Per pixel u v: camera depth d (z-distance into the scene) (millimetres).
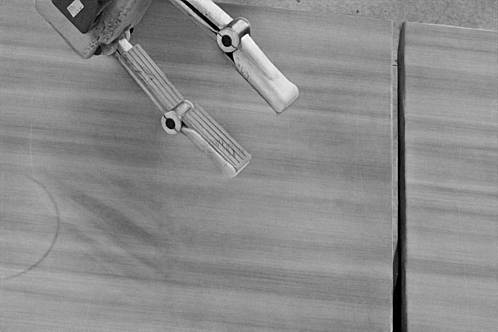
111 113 1235
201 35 1300
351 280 1146
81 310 1110
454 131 1251
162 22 1306
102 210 1171
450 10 2590
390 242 1173
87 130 1221
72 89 1248
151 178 1195
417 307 1135
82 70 1263
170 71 1270
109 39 1079
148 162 1205
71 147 1209
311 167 1215
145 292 1125
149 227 1164
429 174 1219
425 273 1156
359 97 1268
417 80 1285
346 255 1161
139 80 1095
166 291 1127
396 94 2454
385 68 1291
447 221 1190
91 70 1264
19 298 1113
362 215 1187
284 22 1318
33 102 1236
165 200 1182
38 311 1107
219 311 1119
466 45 1317
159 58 1279
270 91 1044
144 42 1289
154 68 1108
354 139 1237
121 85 1256
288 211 1184
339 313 1126
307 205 1189
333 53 1298
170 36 1296
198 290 1129
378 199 1199
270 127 1239
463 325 1128
